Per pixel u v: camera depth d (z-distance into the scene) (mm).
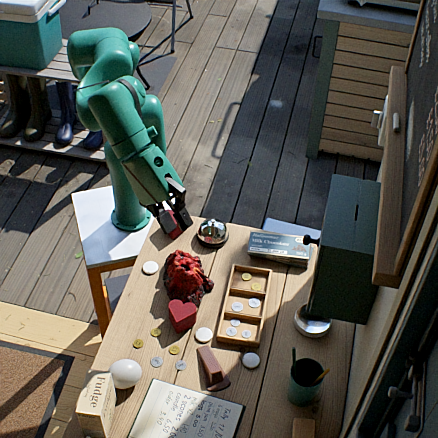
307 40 4069
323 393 1382
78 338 2516
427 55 1026
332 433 1317
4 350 2462
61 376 2393
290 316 1522
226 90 3667
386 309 1057
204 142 3346
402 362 919
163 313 1522
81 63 1445
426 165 851
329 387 1392
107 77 1363
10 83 3175
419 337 867
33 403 2310
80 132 3295
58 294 2661
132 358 1435
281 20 4240
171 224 1293
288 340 1475
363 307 1273
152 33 4094
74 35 1427
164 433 1302
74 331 2538
